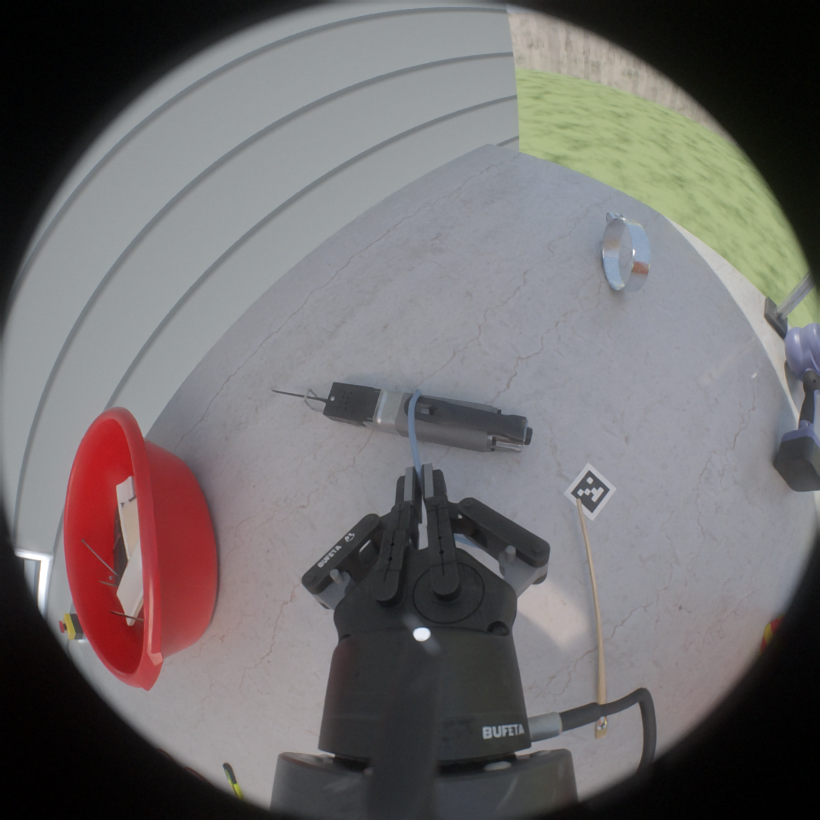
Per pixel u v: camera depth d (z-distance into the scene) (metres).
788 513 0.157
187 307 0.432
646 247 0.230
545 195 0.400
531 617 0.226
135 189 0.222
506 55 0.361
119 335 0.348
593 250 0.342
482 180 0.444
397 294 0.381
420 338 0.349
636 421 0.261
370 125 0.405
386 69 0.309
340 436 0.330
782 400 0.201
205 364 0.435
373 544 0.166
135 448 0.227
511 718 0.055
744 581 0.160
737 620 0.145
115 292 0.300
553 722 0.056
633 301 0.304
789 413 0.191
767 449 0.196
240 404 0.382
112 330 0.331
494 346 0.325
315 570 0.138
